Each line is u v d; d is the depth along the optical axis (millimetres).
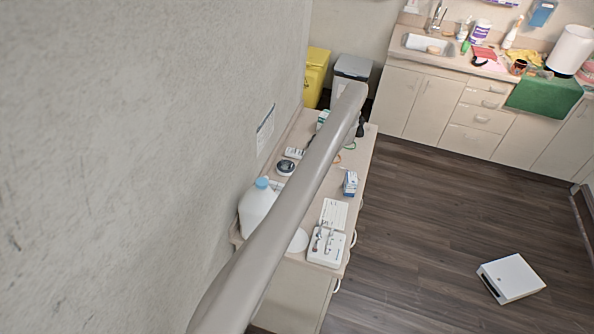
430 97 2744
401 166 2975
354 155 1719
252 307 481
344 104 839
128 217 663
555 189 2940
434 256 2352
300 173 658
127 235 676
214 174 1018
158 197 749
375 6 2939
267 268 515
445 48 2812
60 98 448
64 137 471
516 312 2116
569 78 2482
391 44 2647
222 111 951
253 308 485
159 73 634
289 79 1568
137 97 594
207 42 772
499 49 2761
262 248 535
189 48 708
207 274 1203
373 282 2174
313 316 1547
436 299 2130
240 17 900
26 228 452
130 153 616
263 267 513
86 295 605
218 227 1180
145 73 597
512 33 2649
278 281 1433
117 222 634
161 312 923
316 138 740
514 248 2460
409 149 3149
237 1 859
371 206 2621
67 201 506
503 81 2501
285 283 1426
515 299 2164
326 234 1323
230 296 477
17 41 377
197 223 995
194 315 615
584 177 2794
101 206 580
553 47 2726
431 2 2794
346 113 813
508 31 2765
